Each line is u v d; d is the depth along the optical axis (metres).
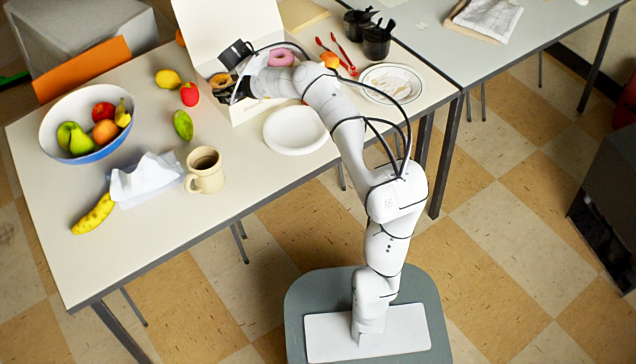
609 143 1.693
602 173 1.776
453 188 2.224
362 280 1.249
